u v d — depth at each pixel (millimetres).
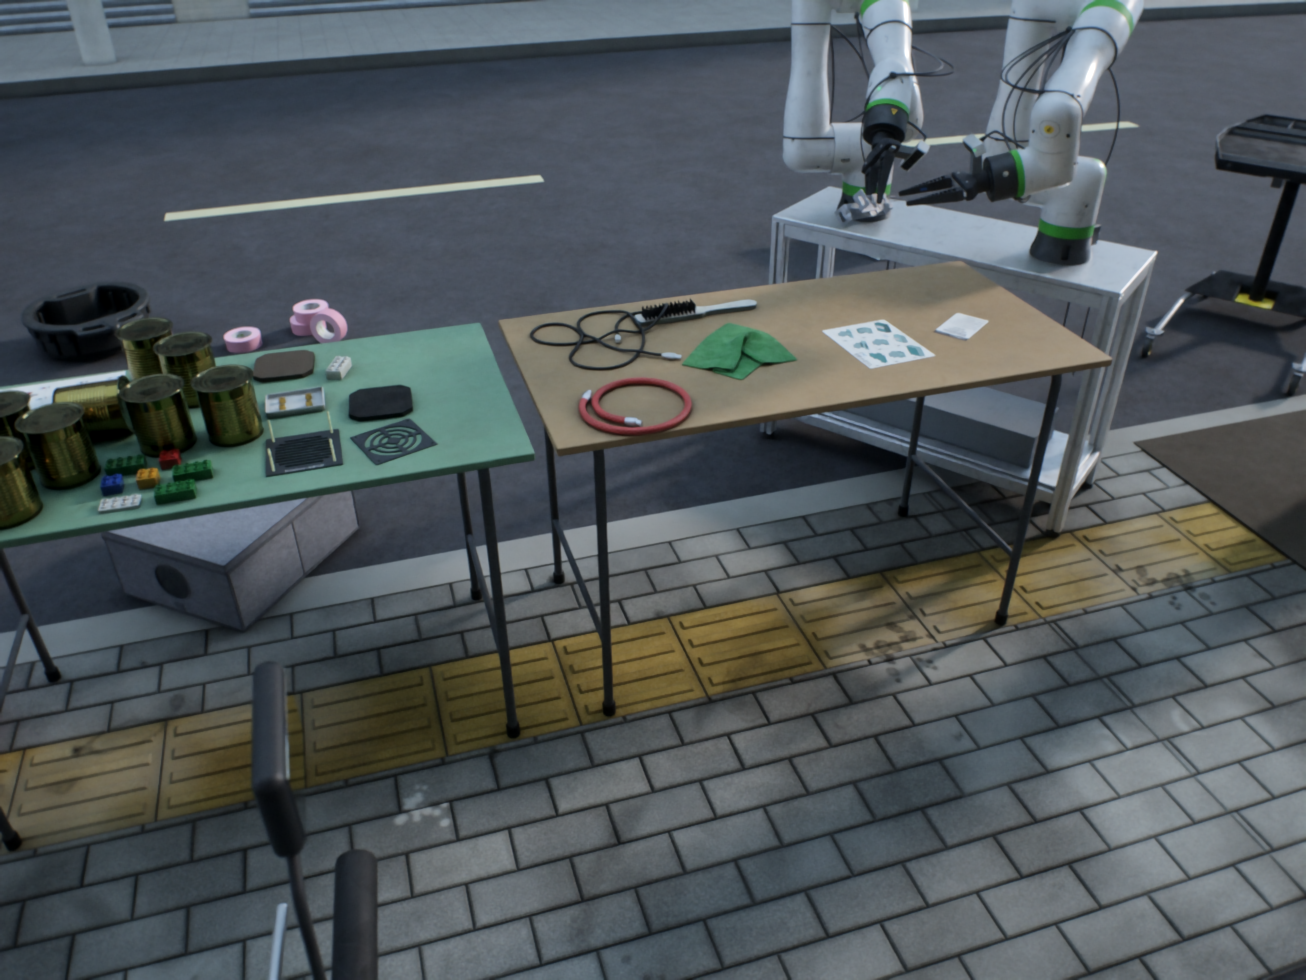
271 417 1957
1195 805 2084
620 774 2171
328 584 2716
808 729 2275
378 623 2586
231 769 2190
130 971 1798
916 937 1846
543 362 2149
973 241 2754
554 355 2176
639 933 1858
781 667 2440
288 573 2675
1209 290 4086
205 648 2513
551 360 2157
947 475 3138
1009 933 1849
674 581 2721
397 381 2083
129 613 2621
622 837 2036
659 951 1829
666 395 2022
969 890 1927
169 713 2327
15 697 2371
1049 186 2252
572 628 2564
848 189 2881
